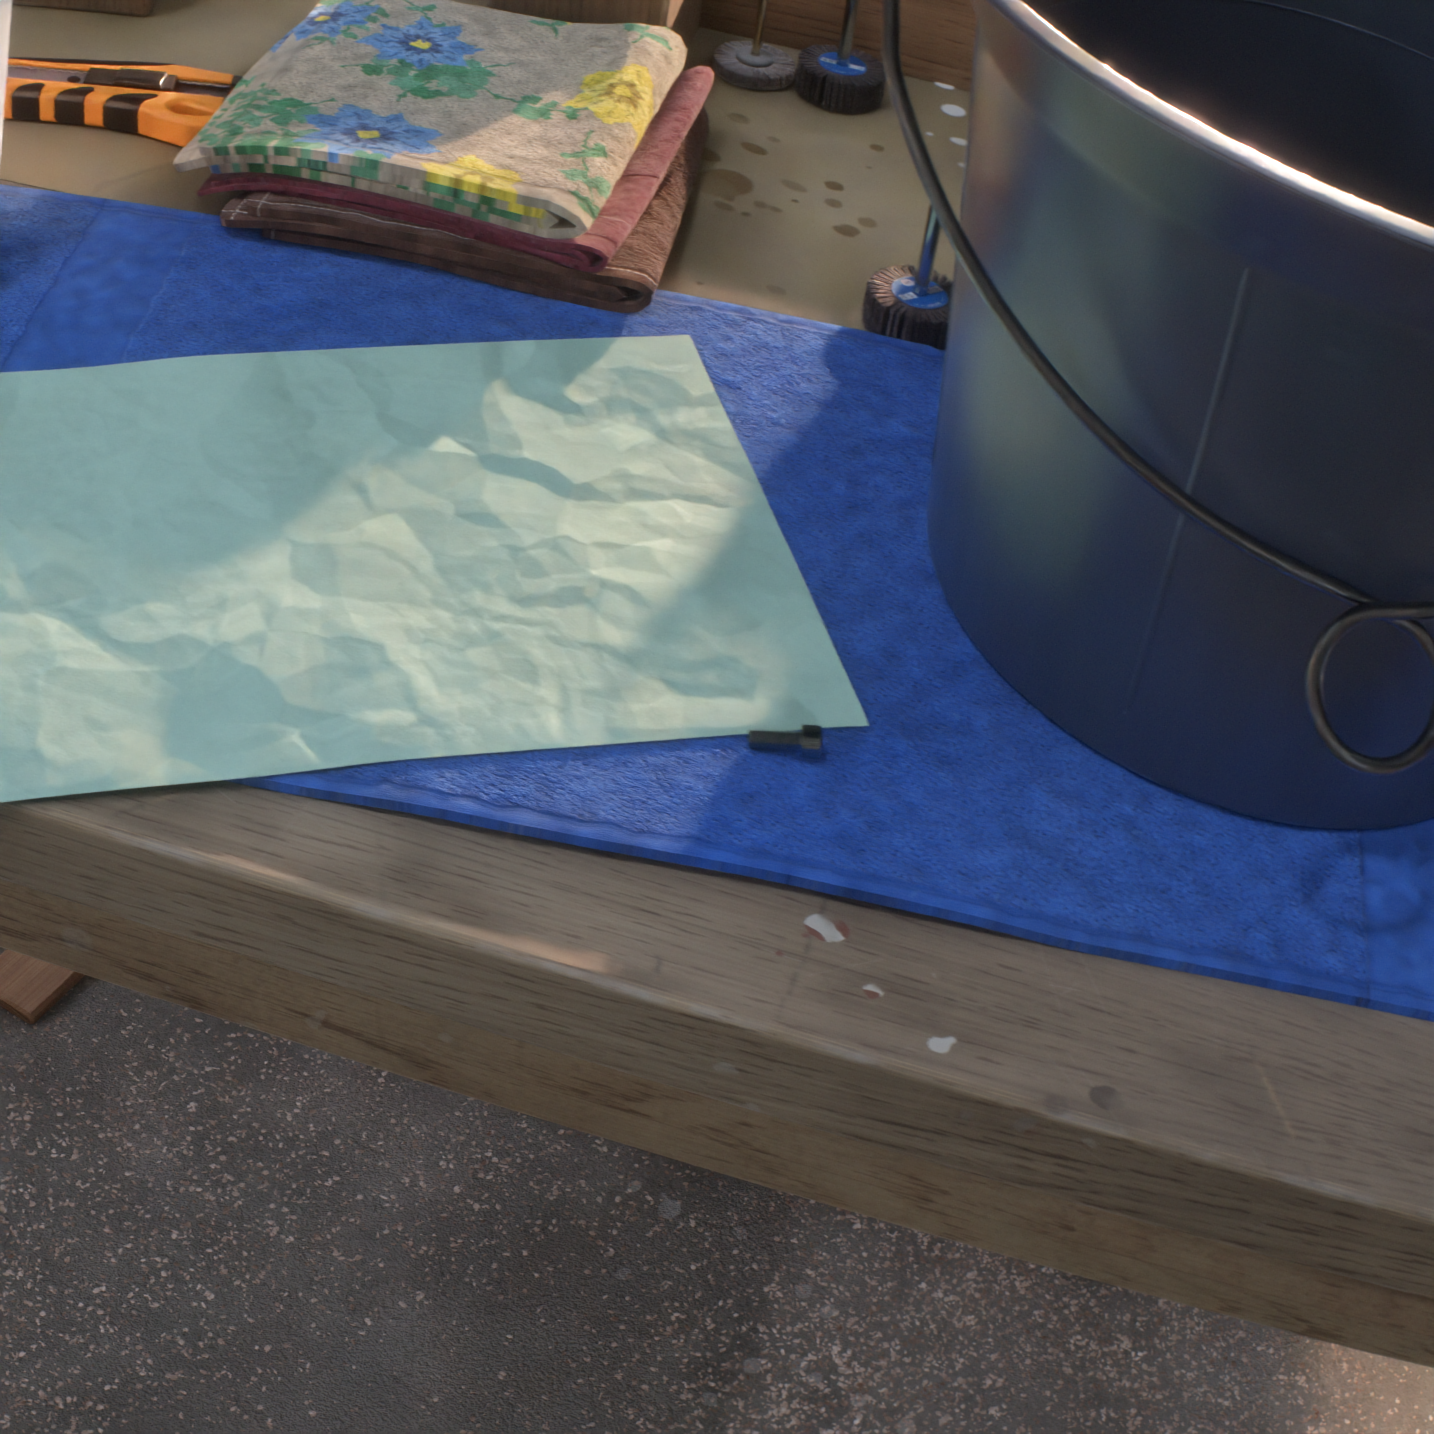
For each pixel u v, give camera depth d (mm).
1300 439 581
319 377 834
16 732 703
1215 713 657
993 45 621
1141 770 689
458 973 662
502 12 985
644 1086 721
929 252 856
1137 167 568
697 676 721
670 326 866
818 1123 645
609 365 843
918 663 729
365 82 930
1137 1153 605
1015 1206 692
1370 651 618
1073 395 615
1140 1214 619
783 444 812
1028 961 648
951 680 724
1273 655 632
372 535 769
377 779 689
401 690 714
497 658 726
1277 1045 623
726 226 932
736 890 667
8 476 793
